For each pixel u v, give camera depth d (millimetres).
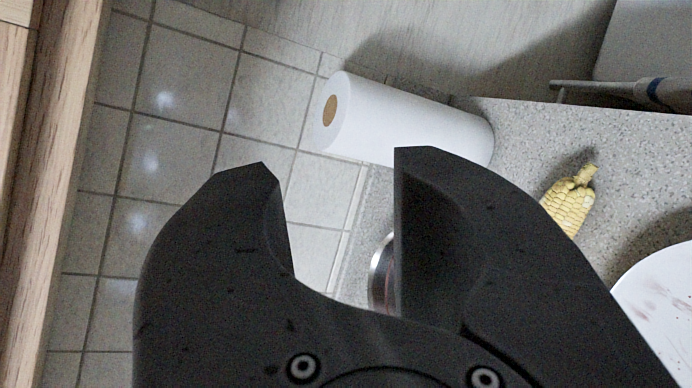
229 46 549
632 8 715
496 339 59
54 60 229
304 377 55
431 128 525
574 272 68
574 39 775
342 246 687
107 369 585
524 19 721
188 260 78
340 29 599
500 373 54
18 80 209
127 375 598
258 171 120
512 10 707
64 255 523
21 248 244
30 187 238
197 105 549
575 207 418
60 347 554
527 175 517
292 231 645
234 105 568
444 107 556
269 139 597
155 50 516
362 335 61
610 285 408
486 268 70
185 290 71
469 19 678
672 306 343
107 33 493
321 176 642
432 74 676
